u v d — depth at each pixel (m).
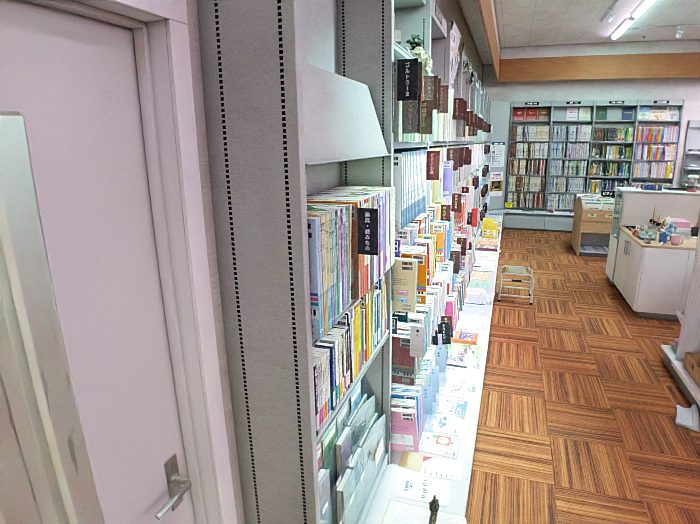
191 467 1.143
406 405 2.038
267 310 1.083
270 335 1.098
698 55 7.674
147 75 0.900
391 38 1.591
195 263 1.002
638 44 7.963
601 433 2.779
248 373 1.152
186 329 1.045
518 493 2.319
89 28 0.793
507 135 9.227
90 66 0.803
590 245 7.403
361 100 1.537
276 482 1.215
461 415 2.376
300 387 1.106
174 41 0.884
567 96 8.887
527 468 2.501
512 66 8.779
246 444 1.218
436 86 2.053
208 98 0.999
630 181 8.660
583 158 8.859
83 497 0.131
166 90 0.907
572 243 7.748
